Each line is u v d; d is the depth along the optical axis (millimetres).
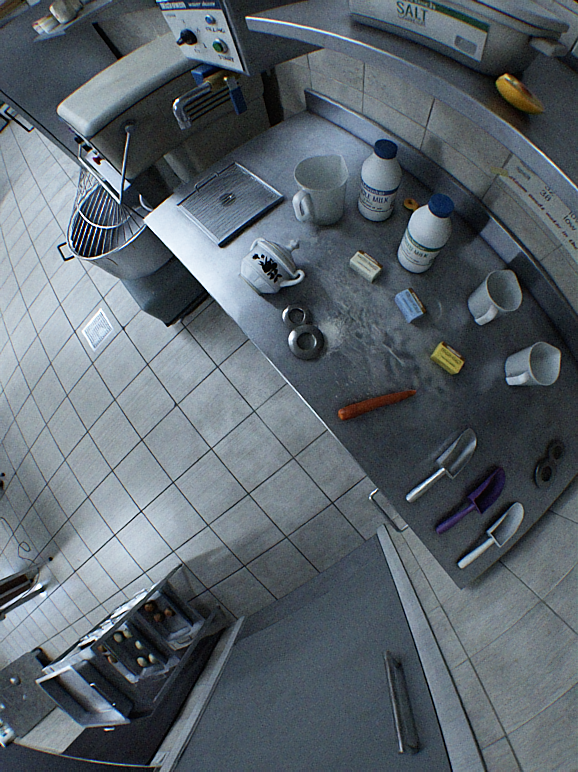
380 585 1069
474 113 136
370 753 374
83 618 1820
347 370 689
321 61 469
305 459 1601
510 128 123
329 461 1586
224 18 176
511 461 635
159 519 1708
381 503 1550
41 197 1919
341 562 1517
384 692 550
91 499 1777
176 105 364
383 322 678
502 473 637
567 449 610
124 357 1739
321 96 603
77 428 1789
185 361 1685
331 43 150
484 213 564
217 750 582
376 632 819
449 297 657
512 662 378
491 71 109
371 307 682
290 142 706
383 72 400
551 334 617
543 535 620
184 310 1567
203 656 1386
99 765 544
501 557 698
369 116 584
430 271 662
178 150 805
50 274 1851
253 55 264
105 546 1767
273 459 1622
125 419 1736
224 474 1655
